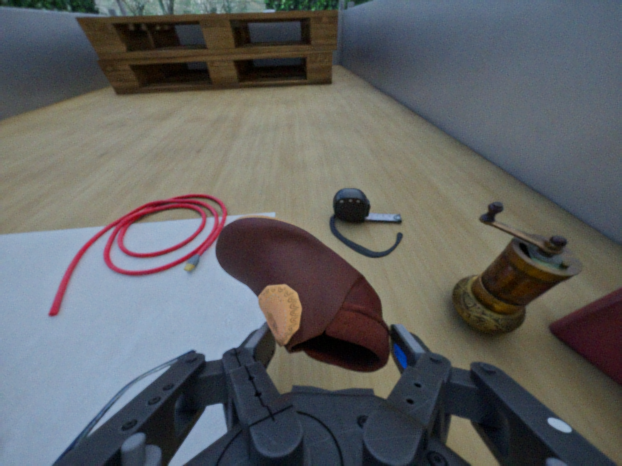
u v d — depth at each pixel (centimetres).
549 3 35.1
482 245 30.1
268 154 53.9
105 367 20.1
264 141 60.3
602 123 30.3
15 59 89.2
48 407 18.0
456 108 57.3
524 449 6.2
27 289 26.6
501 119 45.0
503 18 42.7
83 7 691.7
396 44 86.0
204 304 24.5
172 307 24.4
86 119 80.6
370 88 108.6
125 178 46.7
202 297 25.2
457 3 53.8
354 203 31.2
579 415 16.9
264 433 5.0
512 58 41.7
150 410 6.6
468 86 52.7
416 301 24.2
